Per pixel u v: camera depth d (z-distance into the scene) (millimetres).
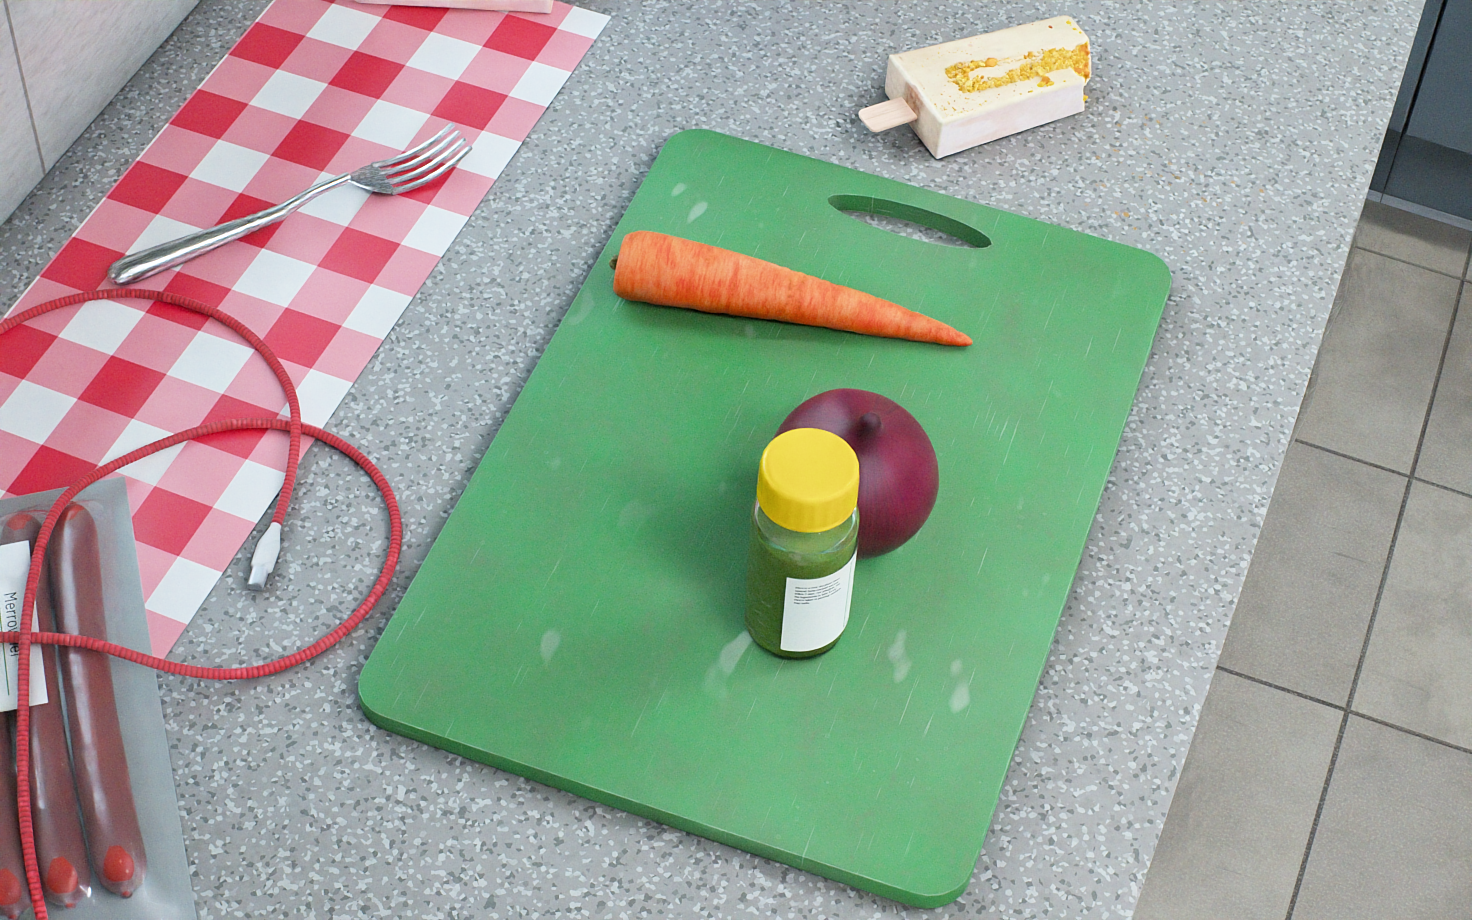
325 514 1014
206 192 1141
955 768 931
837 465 897
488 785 928
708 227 1125
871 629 974
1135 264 1123
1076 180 1176
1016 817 930
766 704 947
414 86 1199
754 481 1023
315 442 1040
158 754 928
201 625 972
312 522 1011
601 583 983
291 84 1196
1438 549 2210
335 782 925
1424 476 2270
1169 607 1002
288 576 991
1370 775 2038
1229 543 1027
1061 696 969
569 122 1187
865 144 1186
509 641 961
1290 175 1187
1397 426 2312
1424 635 2142
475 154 1167
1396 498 2250
